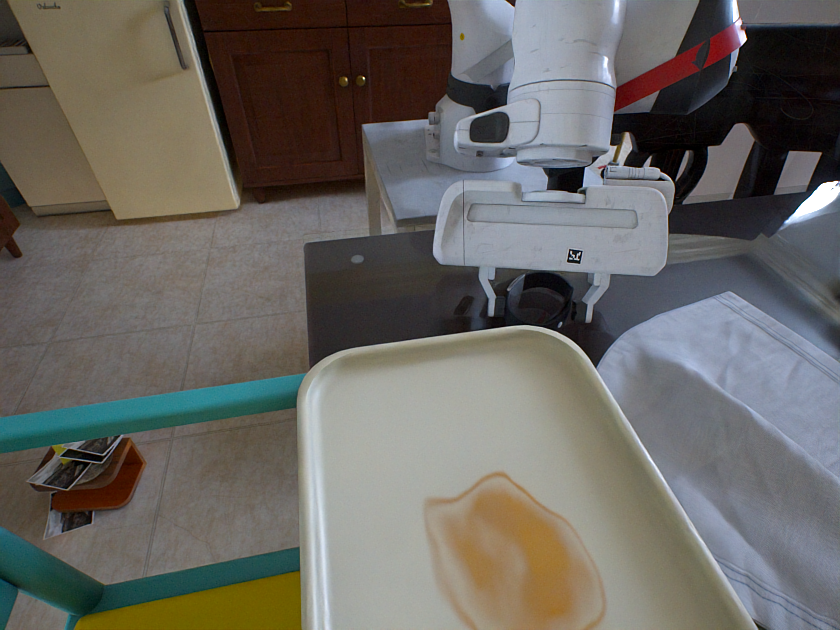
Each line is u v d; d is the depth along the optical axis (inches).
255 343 56.27
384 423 11.51
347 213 78.08
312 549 8.93
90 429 11.97
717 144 27.42
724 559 11.19
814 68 25.20
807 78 25.48
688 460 13.08
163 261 67.82
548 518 9.86
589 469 10.69
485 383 12.46
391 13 63.23
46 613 35.60
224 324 58.56
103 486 38.89
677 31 14.97
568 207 15.54
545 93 14.03
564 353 13.07
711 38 14.56
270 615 16.05
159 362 53.90
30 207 78.12
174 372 52.85
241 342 56.36
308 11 61.19
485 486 10.36
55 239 71.48
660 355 15.31
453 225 15.92
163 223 75.12
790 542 11.40
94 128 63.29
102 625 15.77
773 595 10.64
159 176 69.39
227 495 42.52
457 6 26.81
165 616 15.99
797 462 12.31
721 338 16.59
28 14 53.86
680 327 16.97
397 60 67.43
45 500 41.96
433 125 37.26
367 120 72.40
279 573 17.81
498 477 10.52
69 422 11.91
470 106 29.78
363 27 63.71
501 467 10.70
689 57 14.98
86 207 76.42
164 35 57.78
